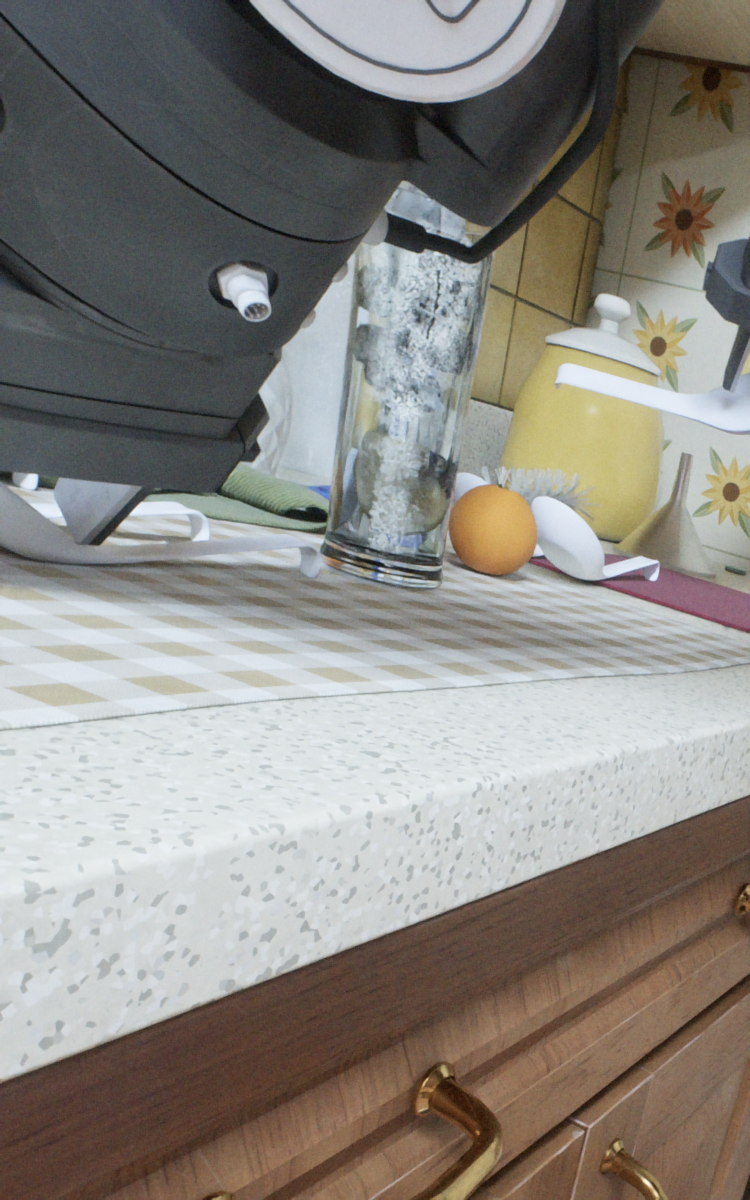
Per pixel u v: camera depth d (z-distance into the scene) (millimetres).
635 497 1120
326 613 422
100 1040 197
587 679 437
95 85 217
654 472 1138
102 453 311
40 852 183
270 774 245
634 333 1262
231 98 217
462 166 257
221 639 342
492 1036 415
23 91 221
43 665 272
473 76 200
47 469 308
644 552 1018
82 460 310
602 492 1096
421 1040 379
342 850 239
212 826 211
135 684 276
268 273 256
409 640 413
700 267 1216
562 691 404
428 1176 406
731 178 1182
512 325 1167
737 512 1260
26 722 233
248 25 214
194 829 207
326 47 195
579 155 268
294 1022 302
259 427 344
